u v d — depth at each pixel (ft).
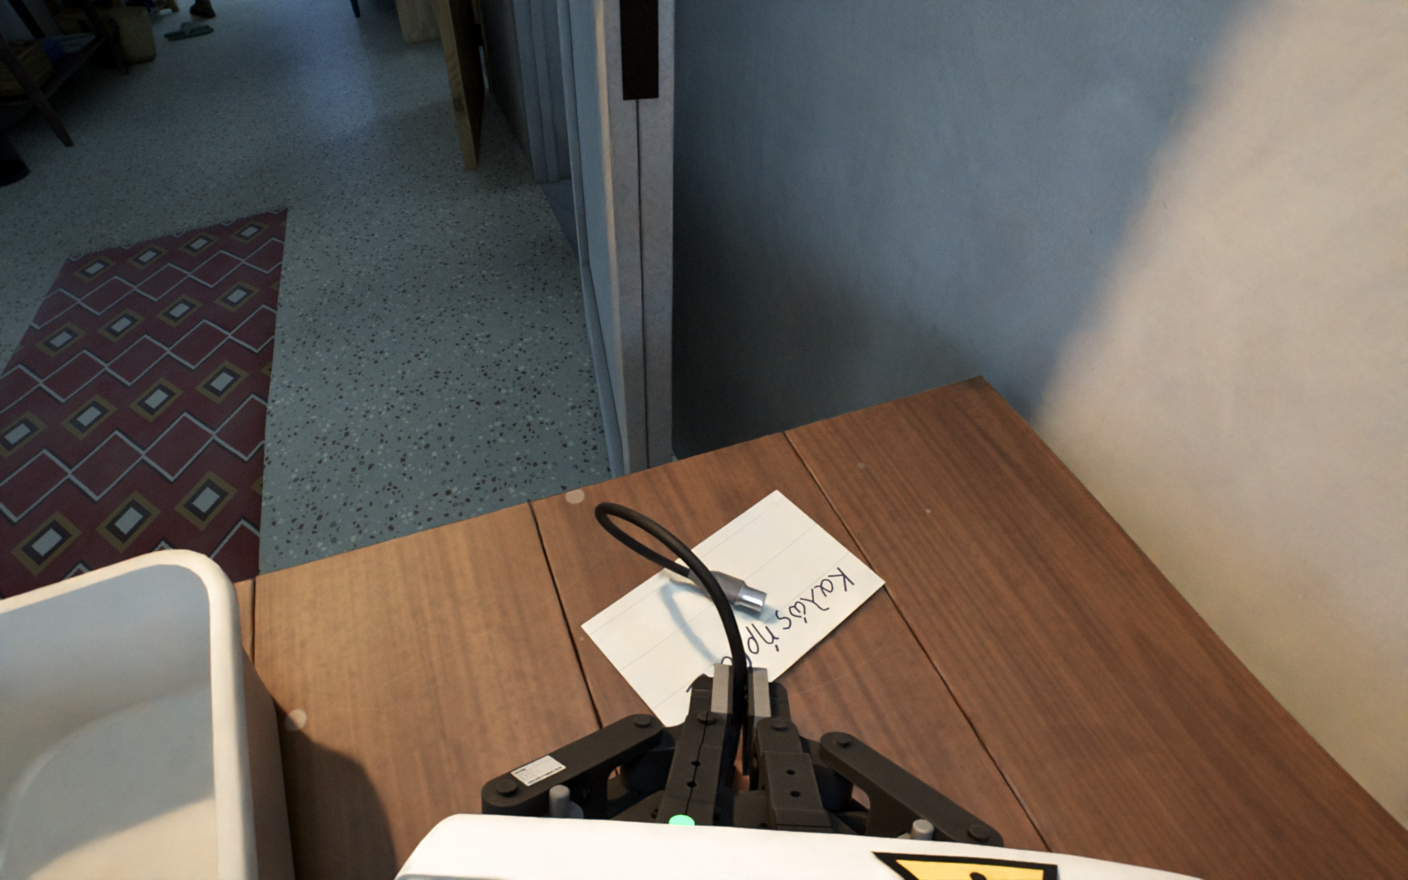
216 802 0.600
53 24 10.654
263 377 5.029
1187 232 0.967
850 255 1.935
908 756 0.897
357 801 0.838
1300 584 0.928
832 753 0.595
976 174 1.373
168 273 6.082
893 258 1.744
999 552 1.129
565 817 0.513
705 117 2.620
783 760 0.554
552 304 5.685
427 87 9.441
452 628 1.023
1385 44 0.692
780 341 2.547
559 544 1.134
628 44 1.222
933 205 1.534
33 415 4.725
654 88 1.297
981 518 1.179
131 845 0.775
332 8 13.272
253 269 6.092
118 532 4.000
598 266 3.536
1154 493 1.154
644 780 0.613
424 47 10.898
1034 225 1.265
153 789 0.822
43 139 8.591
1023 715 0.932
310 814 0.822
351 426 4.701
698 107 2.656
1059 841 0.811
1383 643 0.840
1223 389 0.979
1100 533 1.155
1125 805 0.839
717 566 1.107
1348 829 0.813
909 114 1.513
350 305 5.688
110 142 8.463
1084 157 1.107
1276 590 0.965
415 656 0.988
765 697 0.701
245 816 0.600
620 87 1.284
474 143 7.313
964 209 1.440
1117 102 1.013
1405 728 0.841
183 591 0.814
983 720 0.929
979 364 1.539
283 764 0.865
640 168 1.426
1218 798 0.841
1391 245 0.731
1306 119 0.775
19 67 7.626
